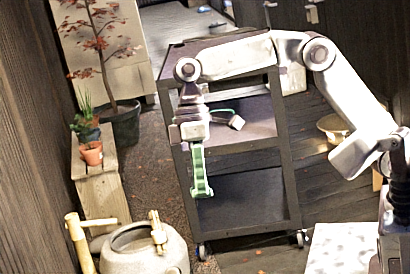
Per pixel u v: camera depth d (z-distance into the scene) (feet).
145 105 19.625
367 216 11.457
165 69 10.215
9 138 8.134
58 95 15.480
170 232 10.304
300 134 15.373
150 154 15.991
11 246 6.720
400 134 2.708
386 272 4.470
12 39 10.490
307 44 3.814
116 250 9.986
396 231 2.855
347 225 5.745
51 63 15.772
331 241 5.560
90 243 12.027
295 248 10.980
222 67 3.758
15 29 11.190
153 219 10.543
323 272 5.173
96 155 12.151
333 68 3.927
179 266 10.105
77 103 20.059
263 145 10.031
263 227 10.653
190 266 11.061
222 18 29.045
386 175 4.255
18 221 7.402
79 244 10.026
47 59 15.113
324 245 5.524
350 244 5.463
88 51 18.670
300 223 10.581
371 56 13.645
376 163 4.240
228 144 10.062
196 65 3.717
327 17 15.724
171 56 10.894
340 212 11.754
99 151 12.178
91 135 12.795
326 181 12.963
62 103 15.904
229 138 10.342
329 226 5.787
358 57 14.396
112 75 19.066
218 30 27.001
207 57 3.745
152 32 29.105
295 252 10.853
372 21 13.118
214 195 11.949
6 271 6.244
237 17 26.436
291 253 10.848
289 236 11.341
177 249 10.131
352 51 14.675
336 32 15.374
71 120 17.131
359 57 14.337
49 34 17.223
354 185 12.584
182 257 10.171
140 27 18.710
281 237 11.360
